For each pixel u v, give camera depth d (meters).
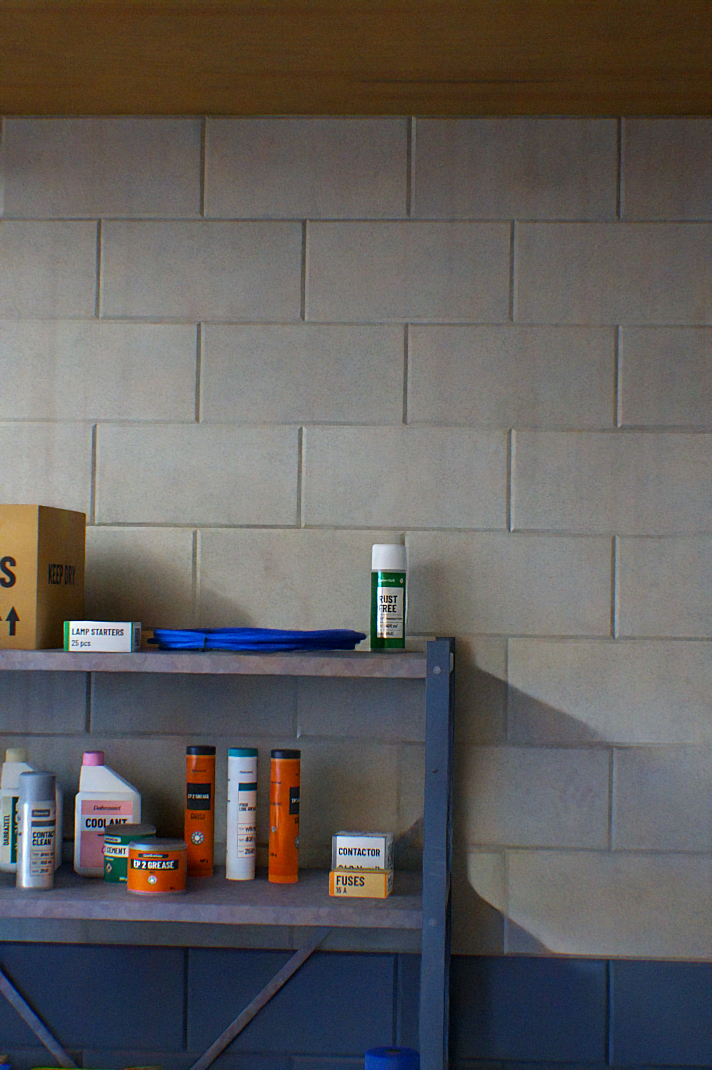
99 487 3.873
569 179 3.830
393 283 3.847
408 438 3.834
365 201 3.857
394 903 3.362
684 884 3.766
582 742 3.791
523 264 3.831
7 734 3.869
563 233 3.827
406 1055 3.625
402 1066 3.697
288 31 3.309
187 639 3.430
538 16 3.200
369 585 3.828
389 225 3.852
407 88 3.659
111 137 3.897
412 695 3.815
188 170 3.884
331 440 3.844
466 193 3.844
